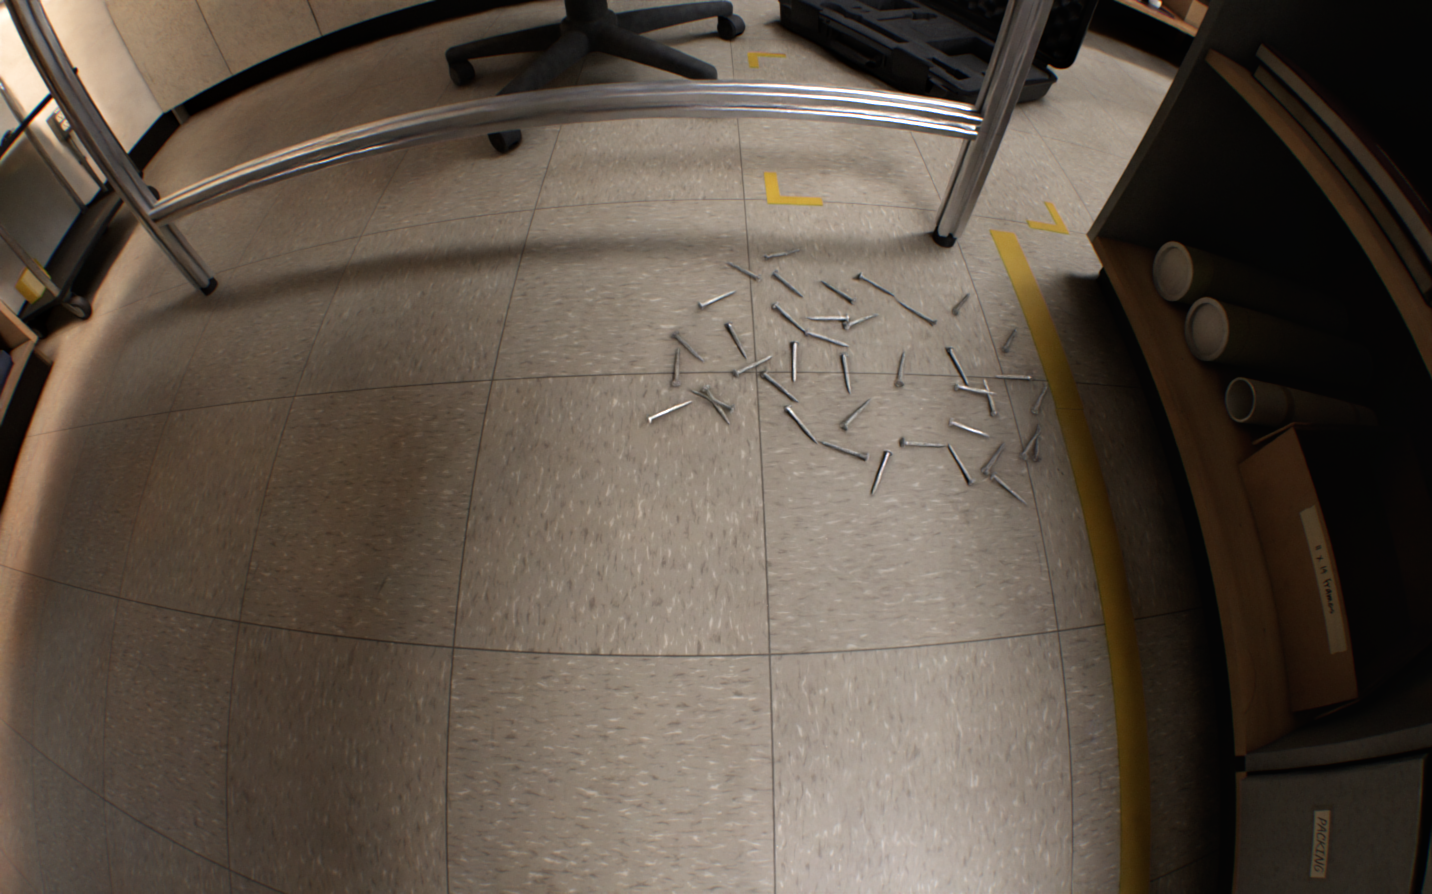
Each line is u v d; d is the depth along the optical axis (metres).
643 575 0.539
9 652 0.438
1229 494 0.475
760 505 0.568
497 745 0.472
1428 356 0.175
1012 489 0.567
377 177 0.818
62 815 0.349
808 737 0.478
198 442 0.604
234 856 0.393
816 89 0.534
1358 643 0.384
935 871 0.421
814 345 0.647
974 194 0.628
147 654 0.479
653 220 0.735
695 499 0.571
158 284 0.761
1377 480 0.472
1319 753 0.263
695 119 0.846
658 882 0.424
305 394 0.630
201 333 0.690
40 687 0.428
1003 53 0.444
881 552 0.548
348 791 0.442
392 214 0.768
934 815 0.444
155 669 0.472
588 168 0.791
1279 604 0.414
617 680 0.499
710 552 0.549
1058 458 0.590
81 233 0.759
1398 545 0.422
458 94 0.929
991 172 0.808
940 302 0.679
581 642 0.513
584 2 0.776
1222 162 0.462
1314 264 0.559
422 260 0.718
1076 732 0.467
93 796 0.380
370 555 0.544
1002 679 0.493
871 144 0.823
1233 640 0.411
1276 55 0.265
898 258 0.709
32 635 0.460
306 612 0.516
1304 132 0.276
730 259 0.703
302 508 0.565
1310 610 0.366
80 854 0.331
